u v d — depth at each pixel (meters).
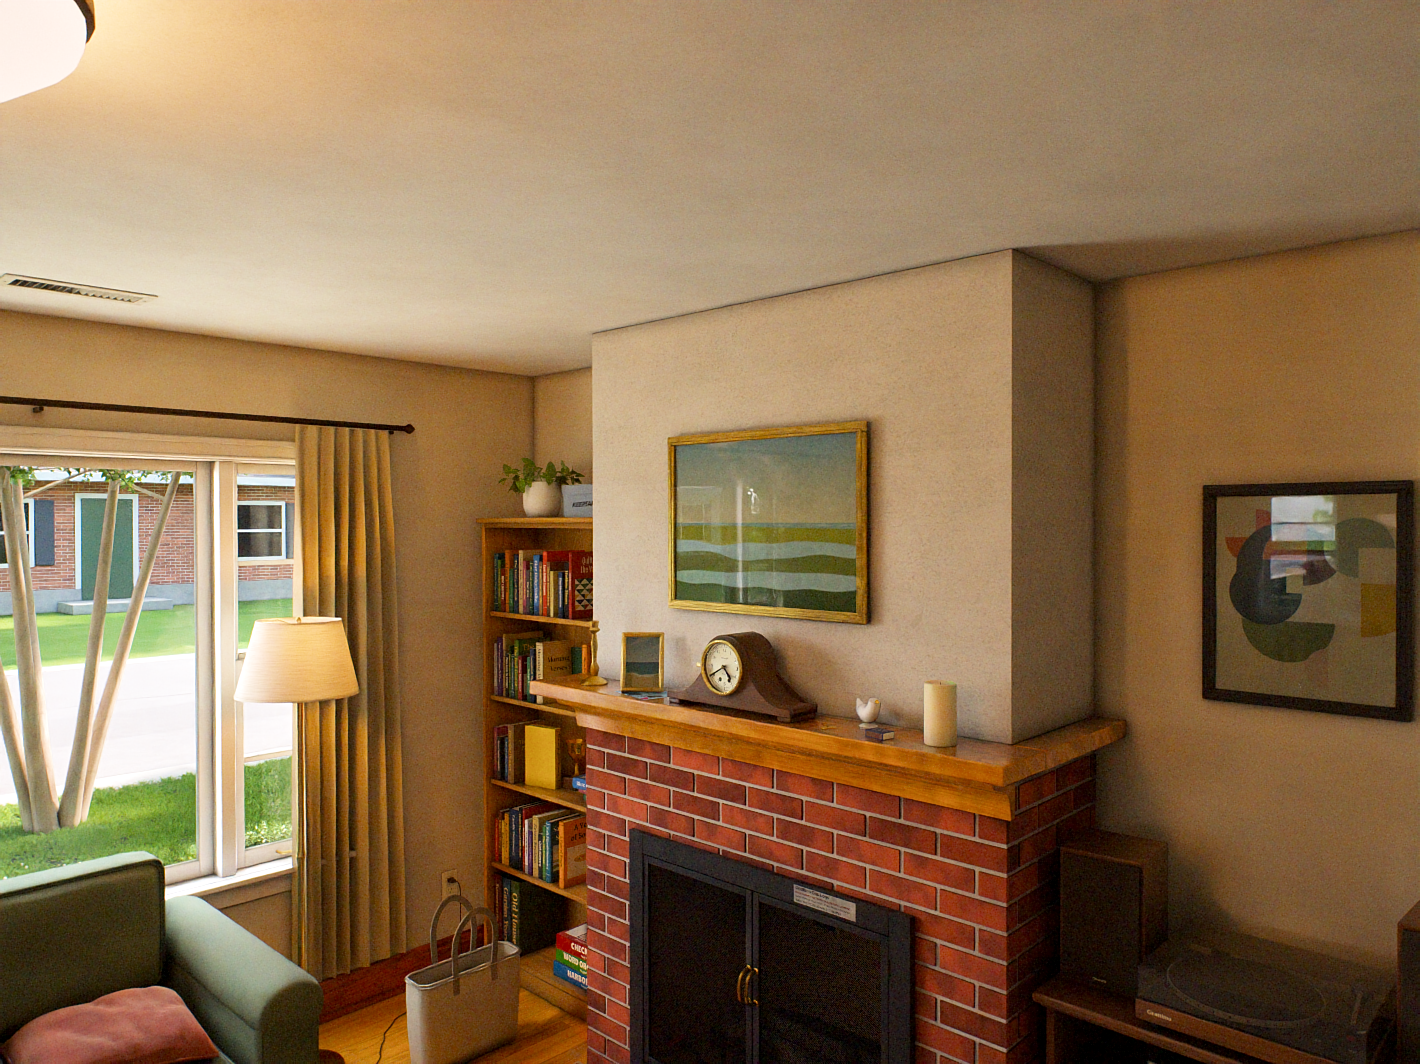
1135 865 2.227
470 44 1.296
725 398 2.887
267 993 2.552
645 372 3.120
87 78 1.393
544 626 4.185
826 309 2.634
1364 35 1.277
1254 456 2.355
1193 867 2.458
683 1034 2.965
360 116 1.526
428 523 3.928
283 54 1.322
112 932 2.788
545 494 3.816
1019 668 2.311
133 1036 2.474
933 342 2.414
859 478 2.528
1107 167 1.754
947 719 2.261
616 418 3.217
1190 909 2.464
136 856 2.890
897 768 2.338
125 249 2.268
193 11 1.210
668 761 3.023
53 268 2.437
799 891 2.646
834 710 2.629
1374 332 2.188
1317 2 1.195
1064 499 2.482
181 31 1.260
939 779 2.270
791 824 2.694
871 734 2.360
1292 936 2.310
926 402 2.428
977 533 2.338
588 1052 3.297
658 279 2.562
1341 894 2.242
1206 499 2.399
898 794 2.435
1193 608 2.452
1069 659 2.510
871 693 2.547
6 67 1.109
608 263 2.401
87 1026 2.504
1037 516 2.374
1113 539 2.586
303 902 3.255
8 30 1.070
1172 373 2.481
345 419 3.676
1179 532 2.473
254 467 3.547
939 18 1.231
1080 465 2.551
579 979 3.675
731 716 2.622
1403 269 2.151
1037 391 2.370
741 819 2.821
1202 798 2.442
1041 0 1.189
